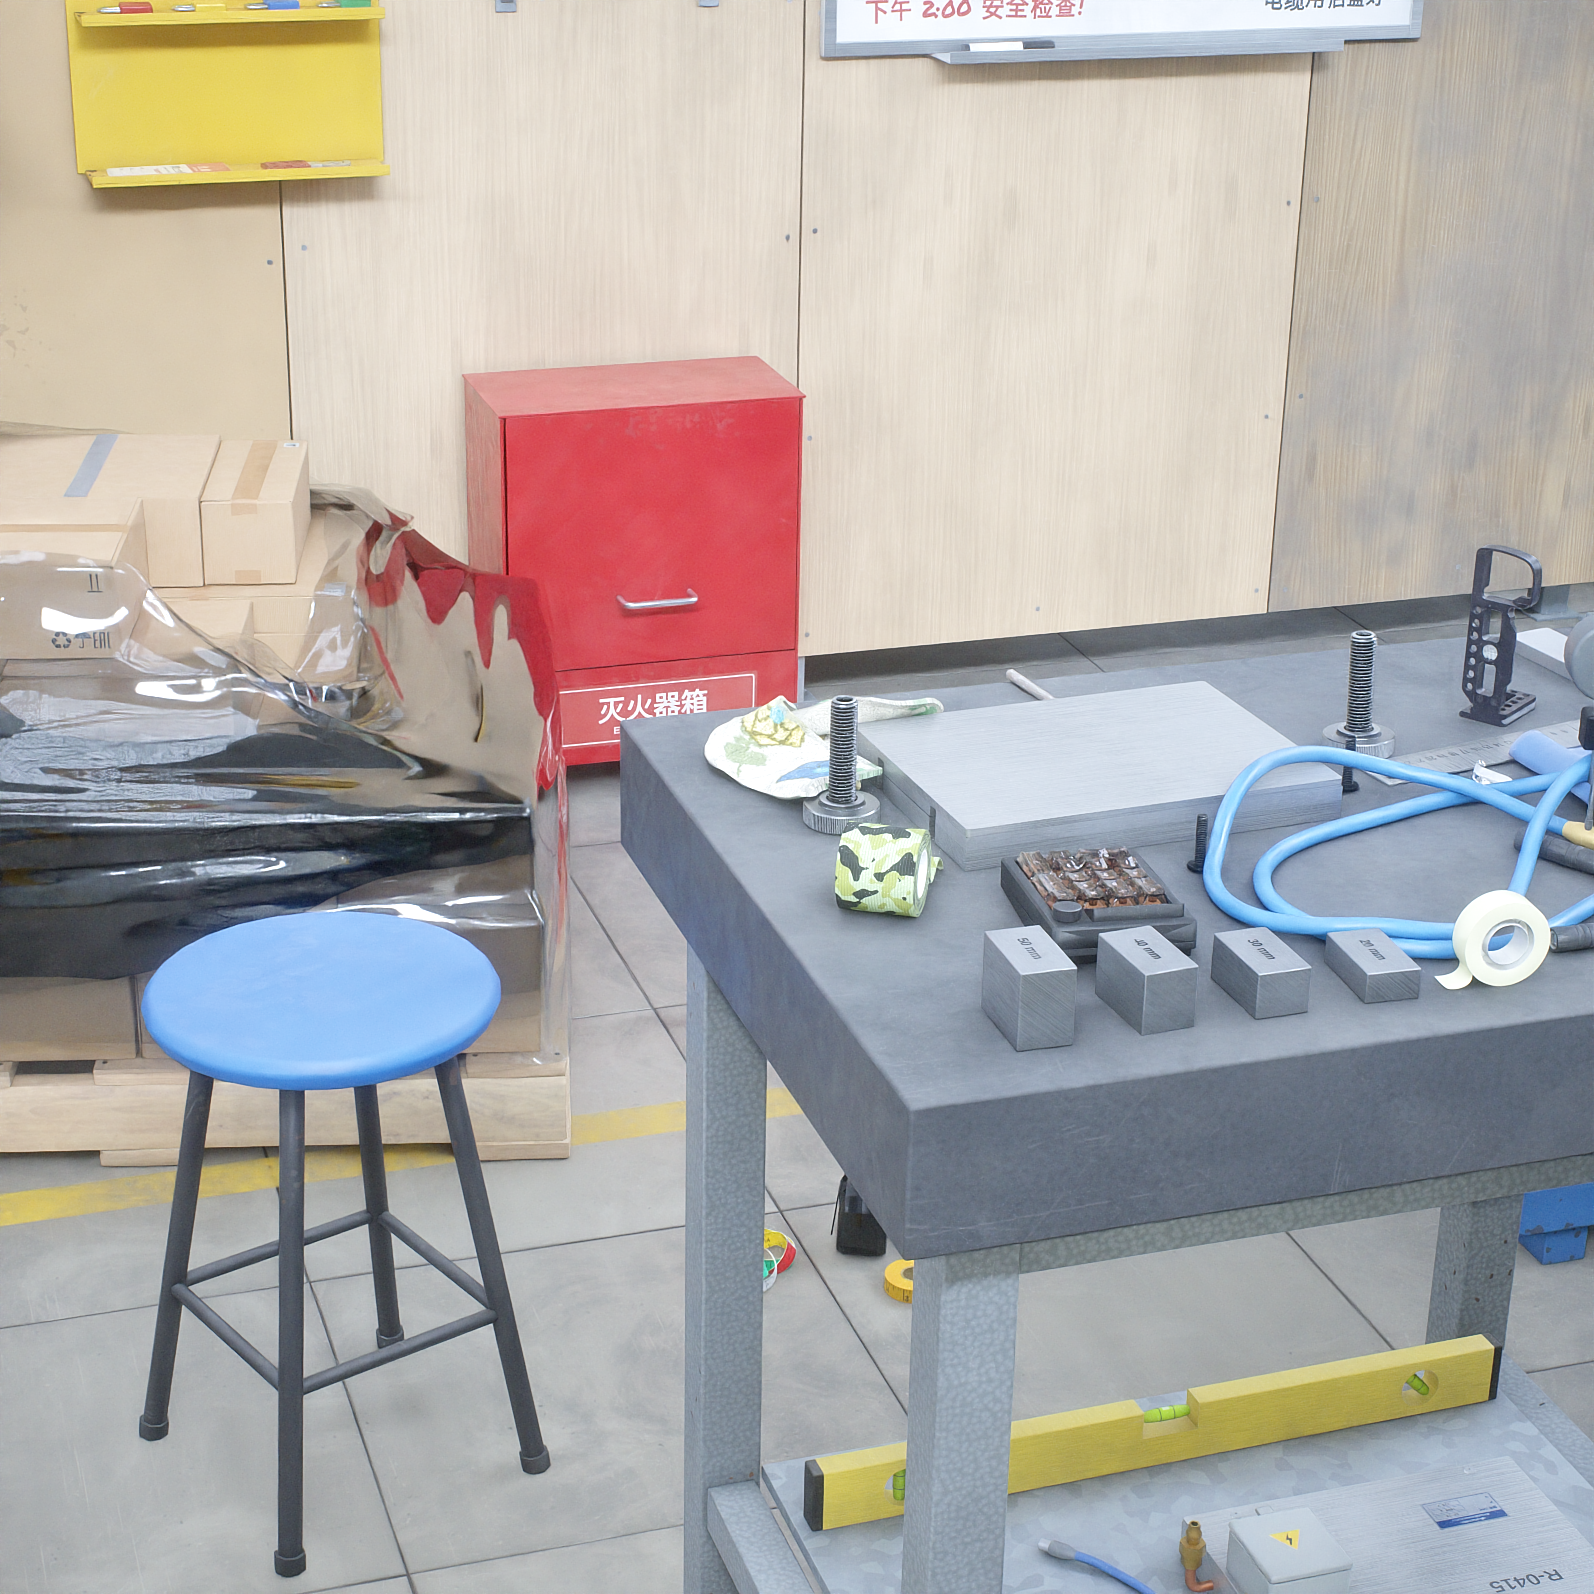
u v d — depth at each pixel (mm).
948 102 4281
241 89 3963
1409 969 1818
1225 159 4447
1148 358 4529
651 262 4232
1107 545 4625
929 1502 1856
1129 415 4554
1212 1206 1781
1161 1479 2404
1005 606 4609
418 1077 3282
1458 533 4815
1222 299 4530
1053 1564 2301
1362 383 4659
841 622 4532
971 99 4290
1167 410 4571
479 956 2687
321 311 4112
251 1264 2816
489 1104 3295
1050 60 4214
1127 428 4561
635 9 4093
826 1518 2331
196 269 4038
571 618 4138
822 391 4384
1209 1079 1746
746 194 4238
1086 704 2192
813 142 4240
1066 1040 1759
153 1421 2819
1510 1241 2572
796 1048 1885
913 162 4298
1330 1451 2444
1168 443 4592
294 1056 2505
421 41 4019
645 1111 3430
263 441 3747
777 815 2068
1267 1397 2433
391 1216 2877
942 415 4458
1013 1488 2381
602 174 4163
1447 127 4541
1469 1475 2361
